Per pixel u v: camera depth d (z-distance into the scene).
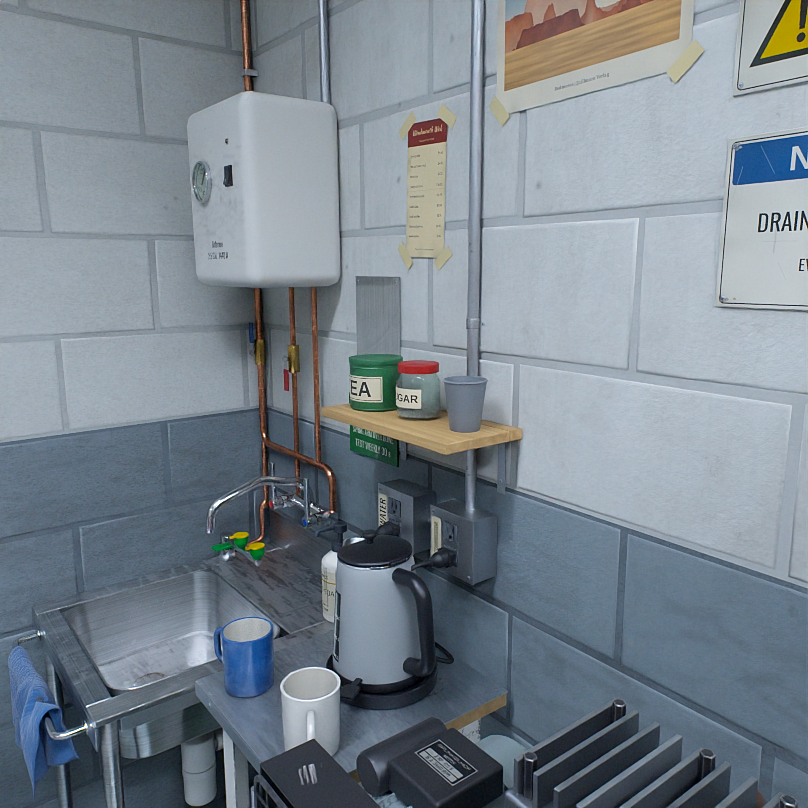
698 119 0.789
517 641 1.120
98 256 1.460
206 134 1.350
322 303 1.473
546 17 0.935
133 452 1.561
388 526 1.240
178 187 1.536
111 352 1.502
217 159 1.325
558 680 1.059
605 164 0.890
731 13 0.751
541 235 0.984
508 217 1.033
